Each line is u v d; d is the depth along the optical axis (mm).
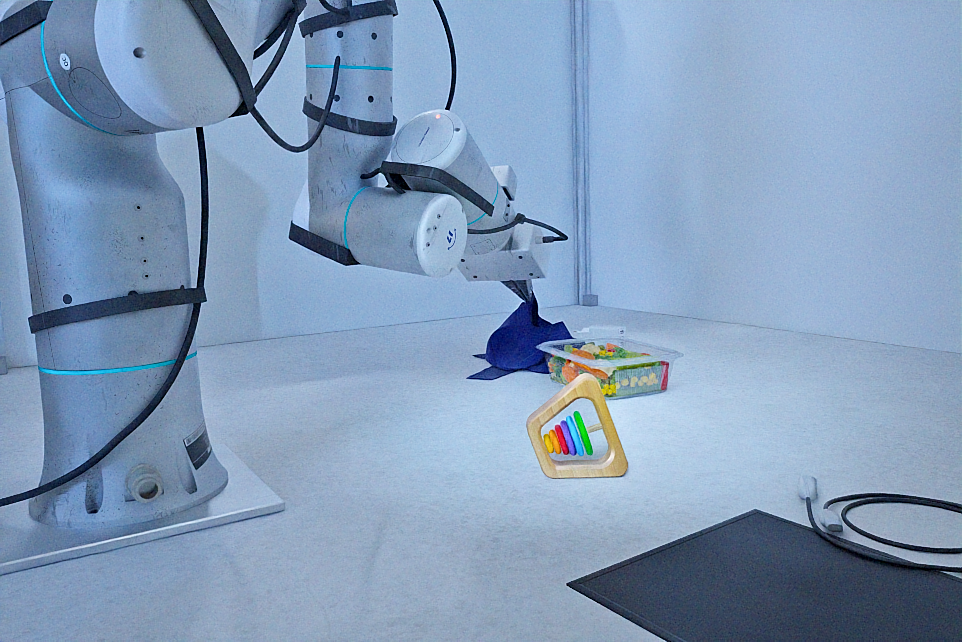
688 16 1619
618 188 1851
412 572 537
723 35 1548
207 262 1504
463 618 474
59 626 479
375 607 491
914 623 450
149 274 623
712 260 1628
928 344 1263
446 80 1735
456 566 544
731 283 1592
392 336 1567
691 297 1688
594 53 1876
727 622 457
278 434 887
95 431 617
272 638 458
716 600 483
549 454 785
